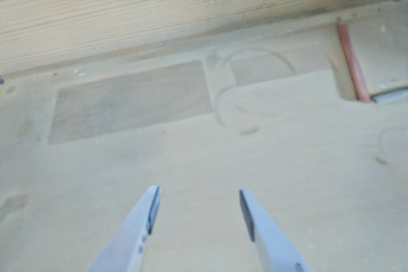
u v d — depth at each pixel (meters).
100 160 0.332
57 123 0.379
